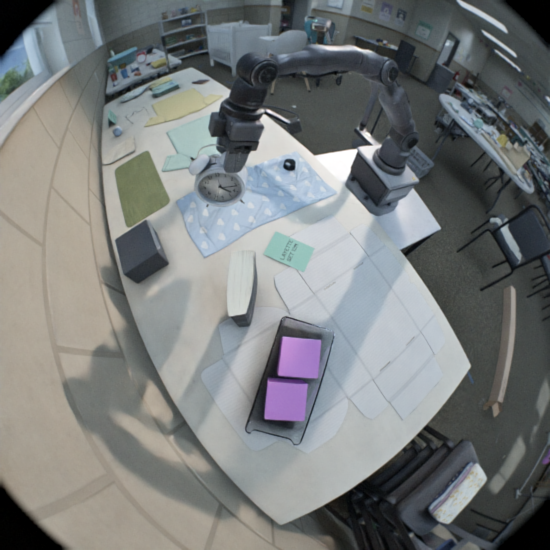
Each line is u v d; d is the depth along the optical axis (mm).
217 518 221
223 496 305
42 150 252
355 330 509
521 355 1188
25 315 150
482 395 1075
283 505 333
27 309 159
